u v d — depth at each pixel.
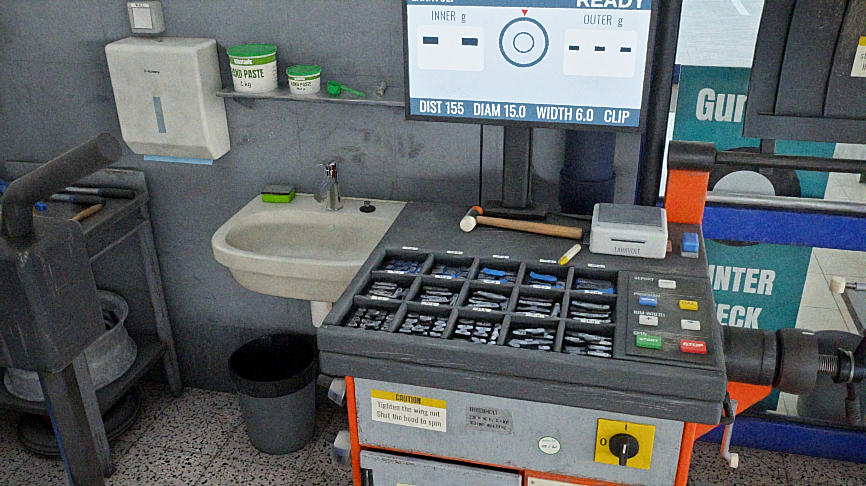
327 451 2.513
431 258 1.661
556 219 1.825
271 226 2.274
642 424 1.366
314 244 2.281
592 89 1.634
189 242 2.549
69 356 0.611
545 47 1.619
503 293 1.553
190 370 2.801
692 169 1.731
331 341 1.397
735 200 1.814
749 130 1.705
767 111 1.698
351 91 2.057
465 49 1.662
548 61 1.631
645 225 1.639
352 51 2.128
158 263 2.572
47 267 0.577
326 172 2.196
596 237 1.639
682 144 1.723
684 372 1.262
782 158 1.687
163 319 2.632
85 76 2.368
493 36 1.635
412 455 1.930
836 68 1.636
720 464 2.430
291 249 2.292
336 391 1.568
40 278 0.571
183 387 2.840
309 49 2.156
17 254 0.557
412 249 1.693
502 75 1.667
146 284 2.673
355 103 2.032
